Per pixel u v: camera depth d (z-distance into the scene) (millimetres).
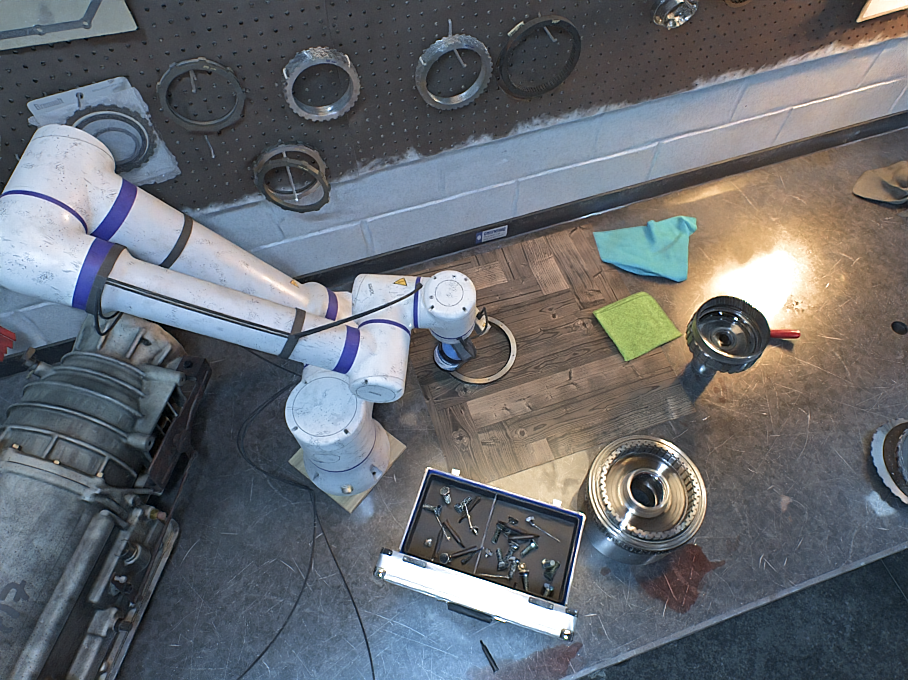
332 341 1106
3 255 901
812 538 1418
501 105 1379
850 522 1435
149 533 1323
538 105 1414
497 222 1767
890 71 1791
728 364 1434
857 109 1894
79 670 1169
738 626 2150
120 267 967
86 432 1223
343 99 1204
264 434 1543
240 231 1481
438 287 1196
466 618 1340
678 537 1265
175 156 1216
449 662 1300
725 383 1605
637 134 1657
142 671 1295
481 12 1174
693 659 2102
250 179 1322
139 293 957
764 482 1480
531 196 1729
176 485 1482
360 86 1221
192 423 1426
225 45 1067
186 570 1390
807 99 1773
